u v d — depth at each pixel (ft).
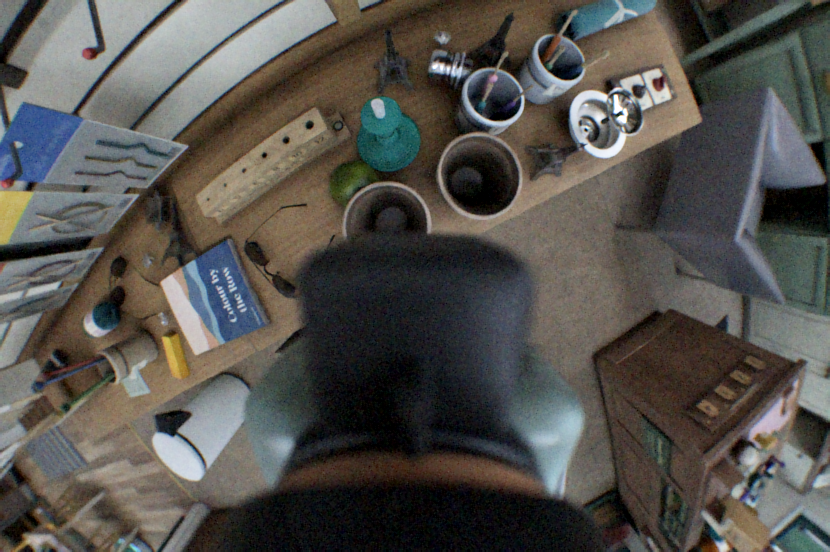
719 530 1.754
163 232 1.409
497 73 1.037
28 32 0.259
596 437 5.299
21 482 6.432
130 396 1.661
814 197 2.743
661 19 3.373
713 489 1.941
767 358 2.167
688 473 2.292
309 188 1.400
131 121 0.780
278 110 1.301
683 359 3.258
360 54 1.252
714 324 4.845
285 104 1.295
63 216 0.653
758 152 1.777
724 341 2.908
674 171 3.081
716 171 2.318
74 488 6.160
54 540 3.608
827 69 1.344
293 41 1.004
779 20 1.945
